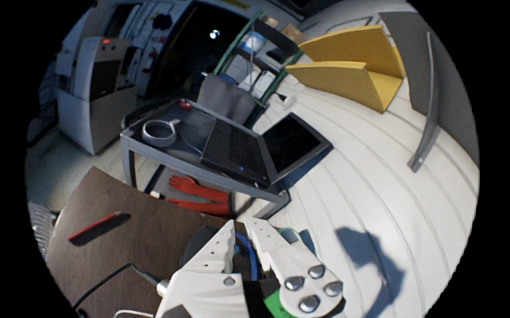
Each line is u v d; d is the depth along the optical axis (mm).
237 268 216
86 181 116
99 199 127
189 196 645
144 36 969
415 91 75
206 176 292
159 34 1075
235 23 2682
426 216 65
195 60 3917
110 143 893
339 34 179
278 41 807
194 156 323
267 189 405
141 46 1099
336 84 287
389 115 180
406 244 84
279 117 702
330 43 251
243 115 917
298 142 403
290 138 444
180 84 3909
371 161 215
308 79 429
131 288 76
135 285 85
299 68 378
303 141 390
